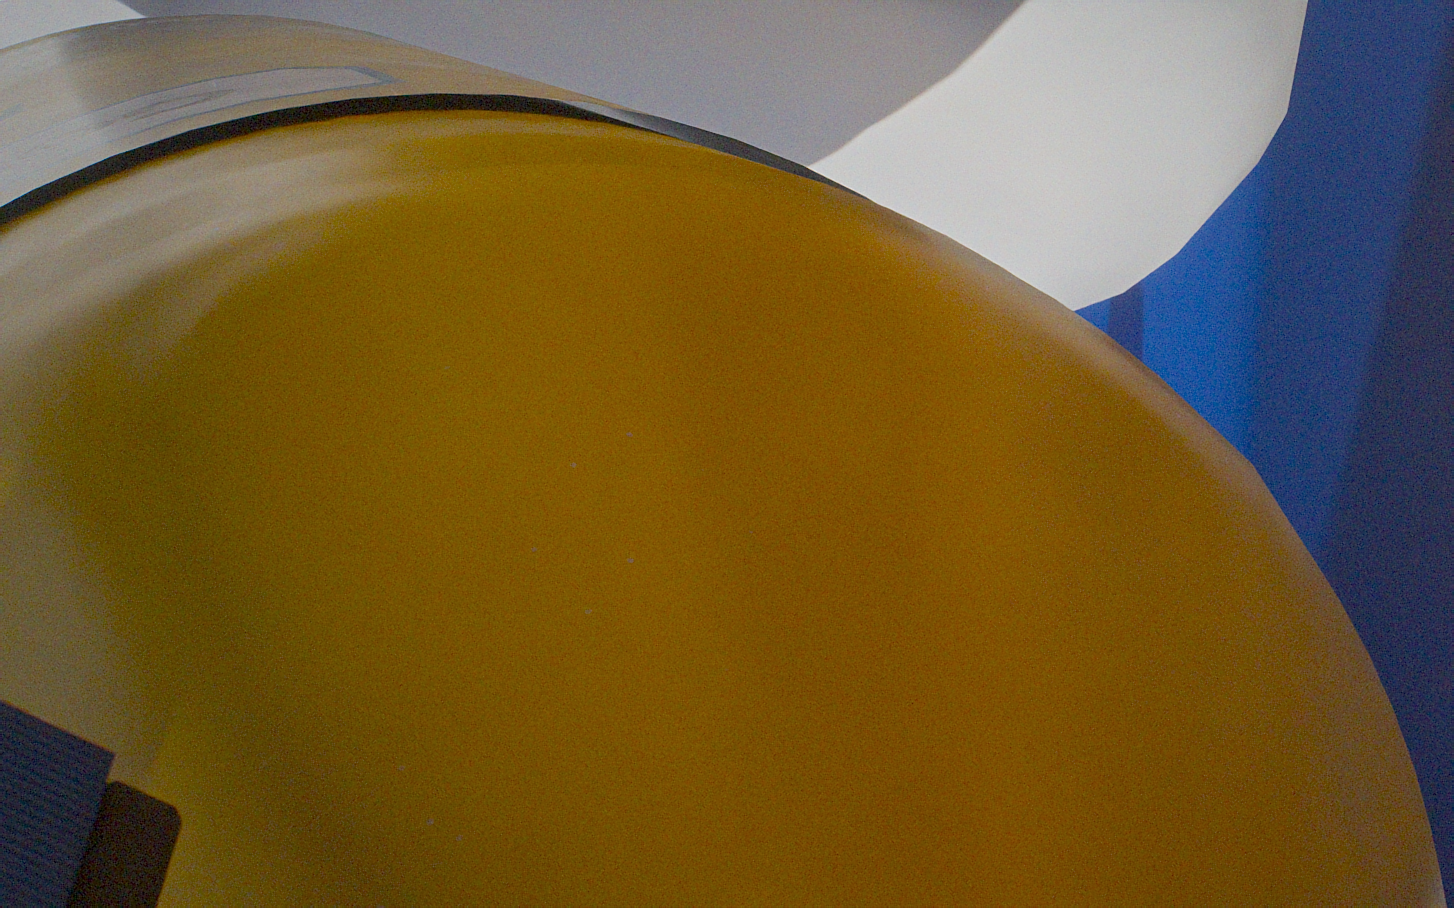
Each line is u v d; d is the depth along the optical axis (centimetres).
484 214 9.7
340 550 8.5
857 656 8.4
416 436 8.9
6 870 6.7
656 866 7.7
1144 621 9.3
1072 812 8.3
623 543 8.5
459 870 7.7
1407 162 185.3
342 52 14.4
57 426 9.0
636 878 7.6
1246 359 168.8
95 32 17.6
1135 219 25.4
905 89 23.5
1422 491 178.0
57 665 8.4
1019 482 9.4
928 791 8.1
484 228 9.6
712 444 8.9
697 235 9.8
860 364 9.5
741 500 8.8
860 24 22.7
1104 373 10.3
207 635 8.3
